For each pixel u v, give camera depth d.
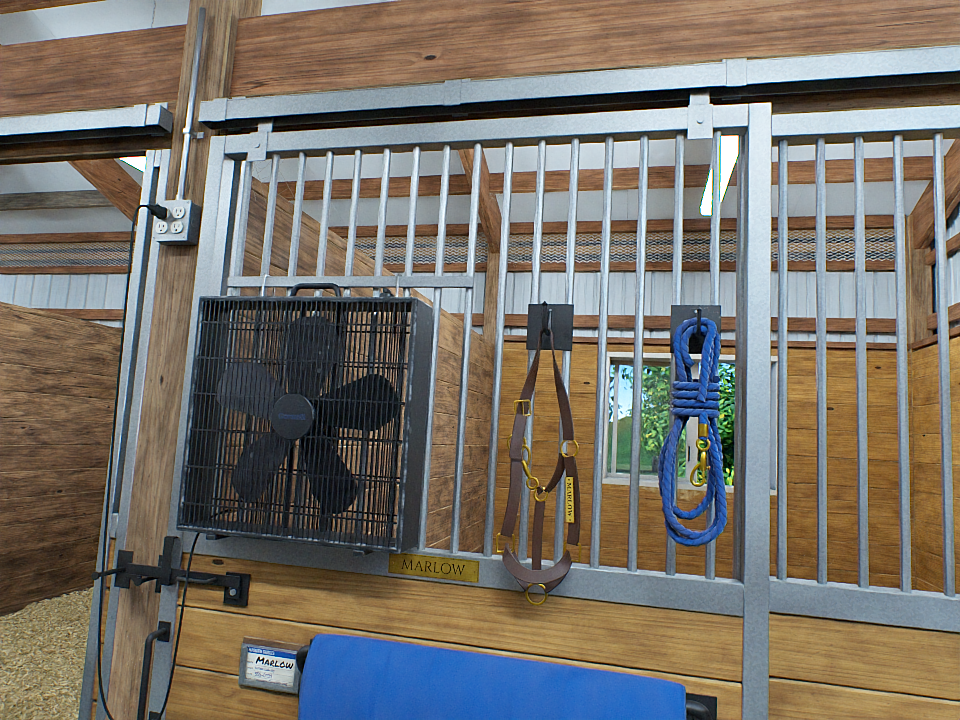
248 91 1.753
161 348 1.678
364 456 1.461
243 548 1.485
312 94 1.594
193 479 1.413
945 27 1.362
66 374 4.928
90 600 4.863
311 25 1.733
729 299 5.076
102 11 4.036
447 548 3.982
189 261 1.692
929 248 4.627
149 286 1.716
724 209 4.955
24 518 4.619
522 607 1.329
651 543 4.814
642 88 1.401
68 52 1.922
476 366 4.563
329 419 1.398
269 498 1.365
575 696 1.146
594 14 1.549
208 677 1.471
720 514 1.206
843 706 1.235
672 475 1.252
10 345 4.480
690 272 5.172
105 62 1.884
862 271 1.332
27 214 6.313
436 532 3.752
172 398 1.651
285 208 2.066
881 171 4.275
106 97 1.866
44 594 4.793
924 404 4.338
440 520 3.823
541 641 1.312
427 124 1.512
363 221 5.705
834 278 4.917
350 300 1.375
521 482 1.320
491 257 5.387
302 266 2.180
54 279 6.648
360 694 1.221
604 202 1.407
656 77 1.397
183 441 1.557
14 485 4.537
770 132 1.328
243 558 1.482
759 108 1.340
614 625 1.283
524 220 5.398
